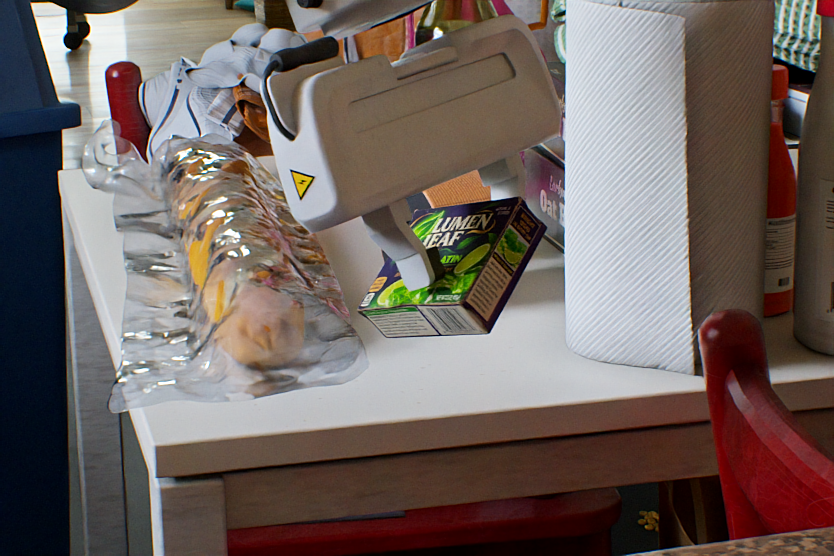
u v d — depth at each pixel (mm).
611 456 1205
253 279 1278
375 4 1010
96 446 1858
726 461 1147
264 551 1710
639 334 1232
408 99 1019
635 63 1180
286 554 1715
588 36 1209
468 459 1181
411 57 1030
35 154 2330
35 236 2357
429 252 1013
